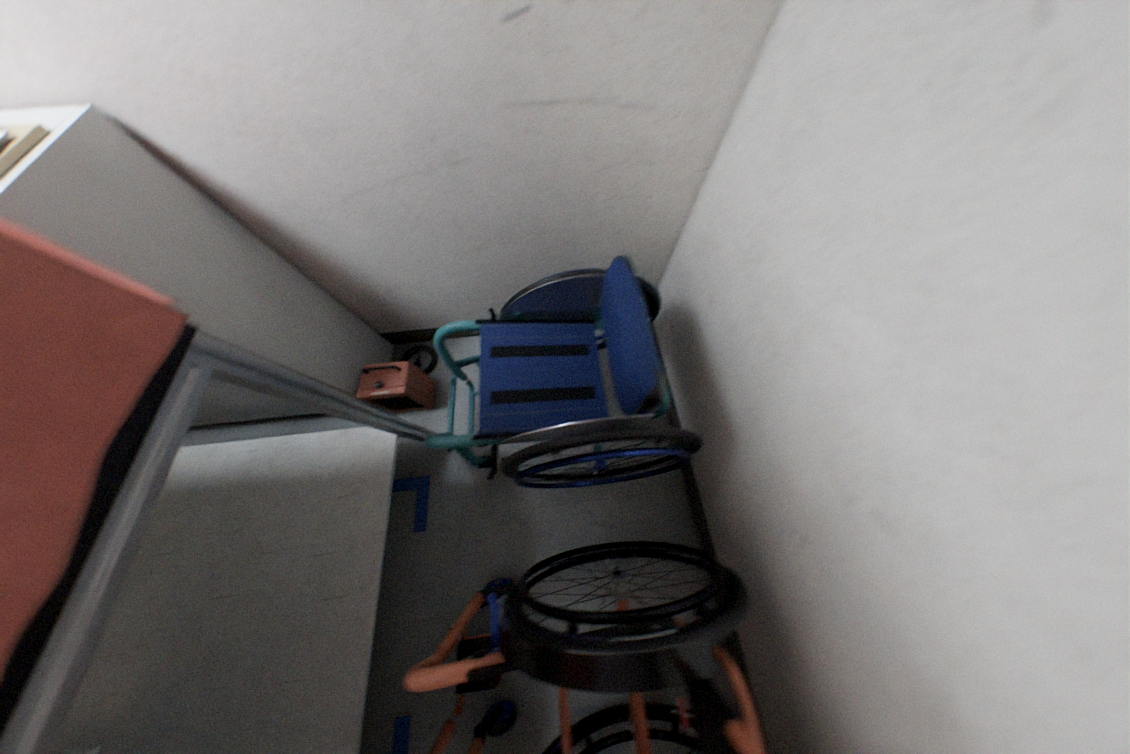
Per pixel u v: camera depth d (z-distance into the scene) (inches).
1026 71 9.79
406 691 33.36
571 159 26.05
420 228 30.88
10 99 18.77
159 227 21.92
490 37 18.57
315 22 17.22
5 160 16.25
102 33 16.74
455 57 19.23
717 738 14.60
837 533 18.67
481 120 22.61
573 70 20.49
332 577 30.27
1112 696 9.41
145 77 18.53
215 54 17.96
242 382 18.32
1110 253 8.67
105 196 19.36
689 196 30.87
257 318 28.49
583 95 21.86
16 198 16.06
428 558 38.66
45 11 15.84
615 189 29.20
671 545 33.65
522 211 30.34
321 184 25.68
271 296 30.15
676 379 41.70
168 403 14.42
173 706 26.36
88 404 11.59
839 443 17.89
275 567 30.66
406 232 31.14
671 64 20.77
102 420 11.95
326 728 25.72
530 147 24.77
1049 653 10.61
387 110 21.41
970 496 12.27
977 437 11.87
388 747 31.55
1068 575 10.02
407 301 41.68
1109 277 8.72
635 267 40.32
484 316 47.27
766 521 25.44
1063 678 10.35
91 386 11.67
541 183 27.79
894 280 14.16
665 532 39.71
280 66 18.74
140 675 27.24
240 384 18.64
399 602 36.75
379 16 17.28
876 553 16.37
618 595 26.76
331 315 38.07
